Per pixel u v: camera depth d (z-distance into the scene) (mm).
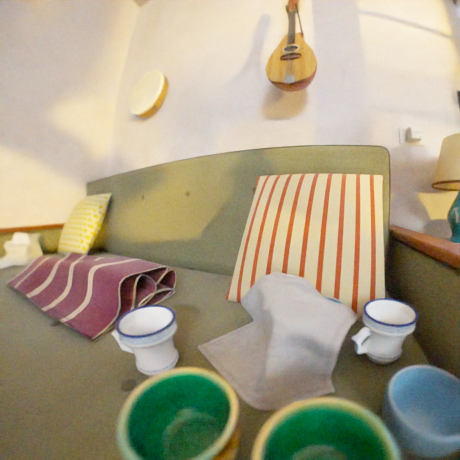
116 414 125
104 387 152
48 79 573
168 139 953
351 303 366
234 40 801
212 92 863
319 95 754
